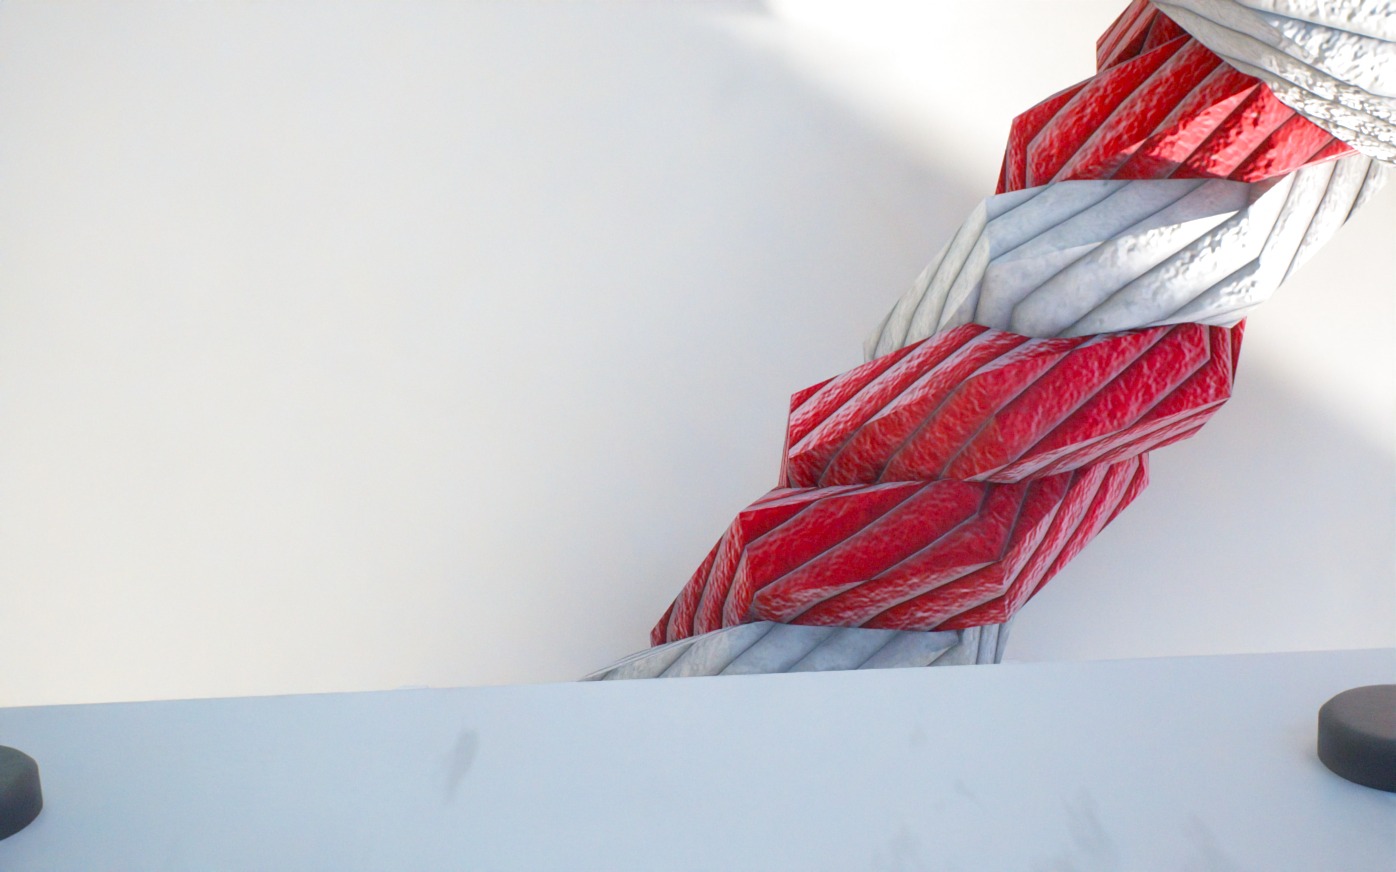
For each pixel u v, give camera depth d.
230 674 0.165
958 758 0.070
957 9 0.152
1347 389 0.147
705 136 0.156
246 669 0.164
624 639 0.158
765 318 0.155
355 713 0.077
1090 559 0.150
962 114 0.152
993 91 0.151
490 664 0.160
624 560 0.158
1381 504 0.146
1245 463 0.148
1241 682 0.075
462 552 0.161
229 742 0.074
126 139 0.166
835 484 0.128
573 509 0.159
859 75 0.153
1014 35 0.151
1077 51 0.150
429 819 0.067
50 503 0.168
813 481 0.129
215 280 0.164
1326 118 0.116
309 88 0.162
